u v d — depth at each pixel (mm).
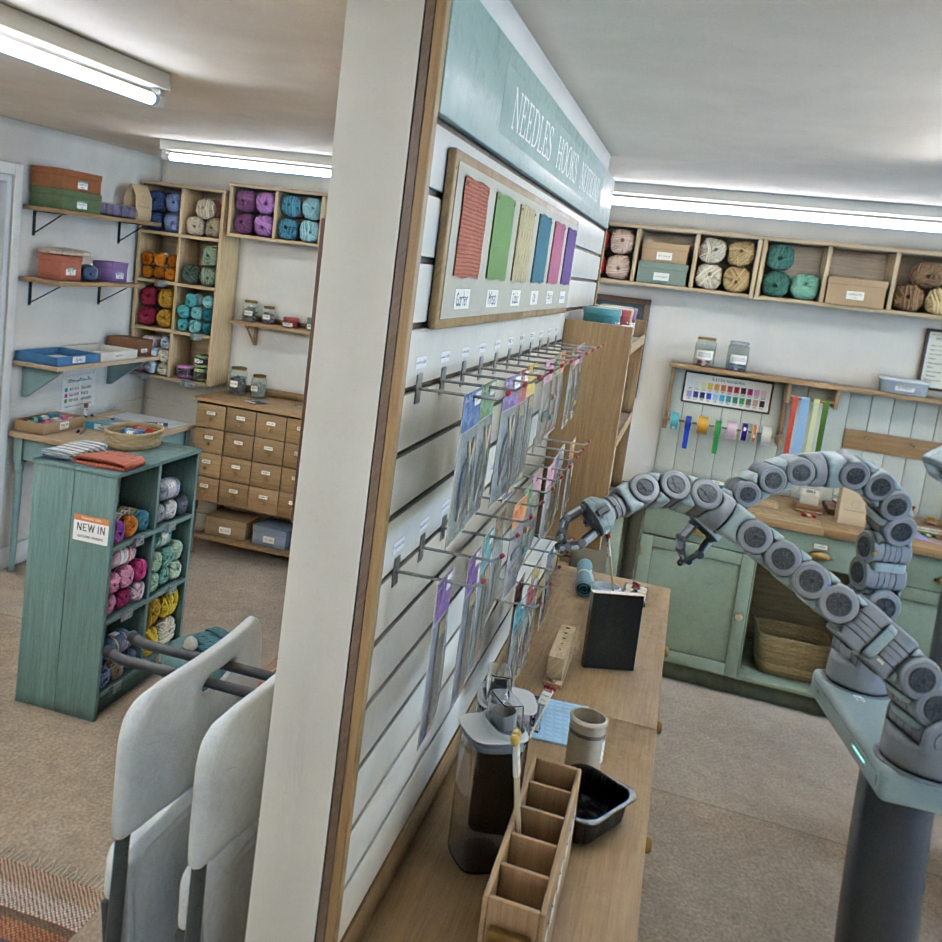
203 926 1479
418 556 1433
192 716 1578
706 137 2626
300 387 5714
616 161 3340
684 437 4896
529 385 1741
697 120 2385
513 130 1568
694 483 2235
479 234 1407
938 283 4458
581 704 2315
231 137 4117
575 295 2753
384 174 1168
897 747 2211
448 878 1614
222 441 5424
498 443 1470
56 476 3566
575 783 1635
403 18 1143
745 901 3052
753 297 4730
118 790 1464
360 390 1205
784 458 2530
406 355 1190
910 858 2412
